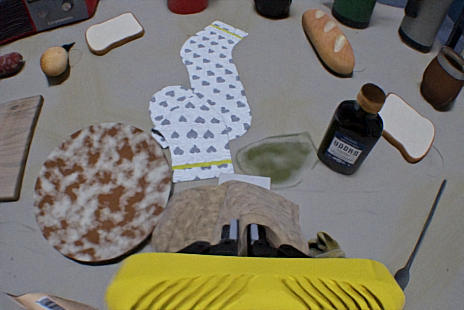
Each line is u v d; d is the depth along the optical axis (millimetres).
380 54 543
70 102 465
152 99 462
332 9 597
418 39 541
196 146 418
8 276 316
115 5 622
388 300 70
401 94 488
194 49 521
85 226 355
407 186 394
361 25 574
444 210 373
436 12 461
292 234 263
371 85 298
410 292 316
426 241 350
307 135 434
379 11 642
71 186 383
